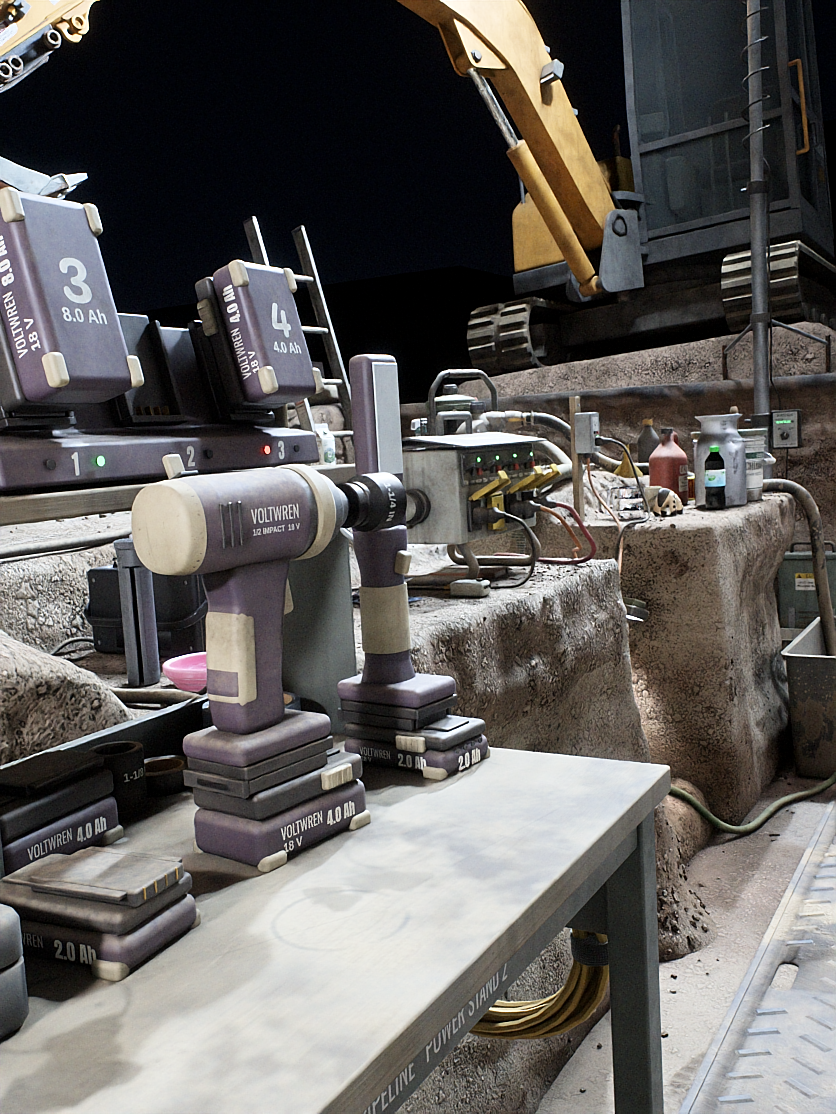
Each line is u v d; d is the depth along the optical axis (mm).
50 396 718
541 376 6395
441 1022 585
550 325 7090
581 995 1057
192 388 941
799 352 5644
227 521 728
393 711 970
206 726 1034
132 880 640
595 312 7104
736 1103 1850
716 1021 2114
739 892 2680
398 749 968
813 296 6632
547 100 6229
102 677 1455
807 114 6709
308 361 964
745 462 3603
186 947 652
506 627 1841
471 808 863
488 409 6412
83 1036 558
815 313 6534
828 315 7057
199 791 791
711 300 6730
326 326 6248
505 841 790
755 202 5279
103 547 1751
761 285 5318
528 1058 1883
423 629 1667
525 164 6184
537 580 2135
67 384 710
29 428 763
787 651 3496
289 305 960
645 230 6719
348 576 1075
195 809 899
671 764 3128
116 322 758
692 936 2413
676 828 2867
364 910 689
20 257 706
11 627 1545
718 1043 2026
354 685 996
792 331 5454
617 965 941
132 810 886
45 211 726
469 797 890
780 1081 1904
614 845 820
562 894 732
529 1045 1891
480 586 1951
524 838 794
